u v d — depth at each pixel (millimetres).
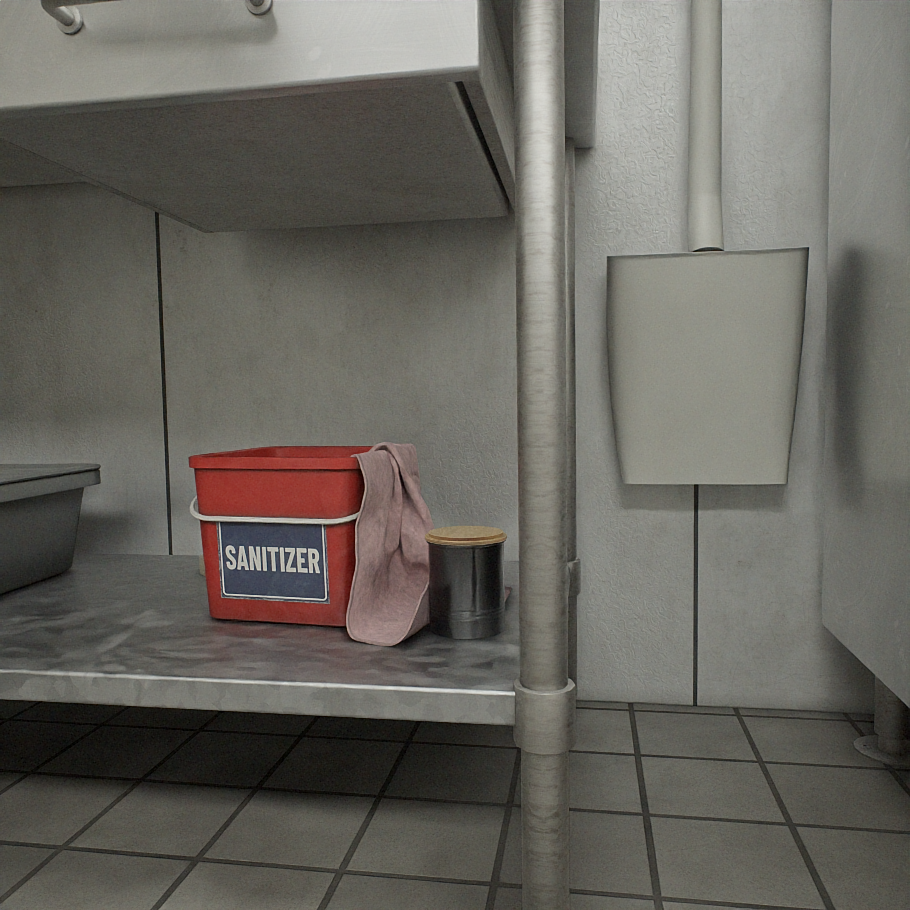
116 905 762
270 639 828
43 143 776
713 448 1128
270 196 988
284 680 705
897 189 850
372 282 1267
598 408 1223
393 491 915
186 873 812
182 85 634
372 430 1284
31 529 1072
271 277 1294
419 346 1262
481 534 828
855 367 985
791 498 1185
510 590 956
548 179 625
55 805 955
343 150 813
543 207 627
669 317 1096
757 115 1156
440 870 810
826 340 1104
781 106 1150
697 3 1092
